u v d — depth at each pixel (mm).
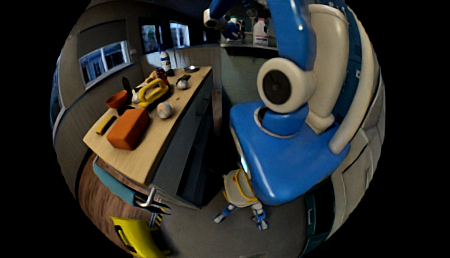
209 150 1099
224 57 794
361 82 70
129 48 1751
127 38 1584
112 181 187
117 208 483
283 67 161
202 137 836
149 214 579
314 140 202
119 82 1695
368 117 163
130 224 267
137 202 171
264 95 225
